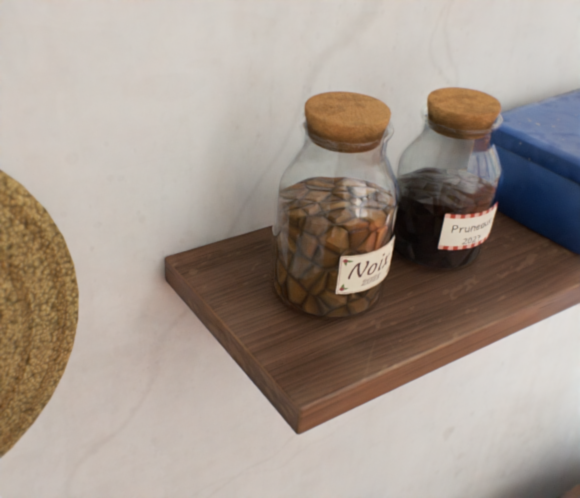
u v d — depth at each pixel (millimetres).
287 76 632
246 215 688
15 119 518
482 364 1132
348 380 536
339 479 1060
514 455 1401
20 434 663
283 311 599
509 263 680
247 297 611
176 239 655
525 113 759
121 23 525
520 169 719
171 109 583
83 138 553
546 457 1505
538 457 1479
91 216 592
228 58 589
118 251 625
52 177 556
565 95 808
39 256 566
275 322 586
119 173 586
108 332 666
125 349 689
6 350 588
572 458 1598
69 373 665
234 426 849
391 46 683
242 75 605
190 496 871
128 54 540
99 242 610
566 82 870
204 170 633
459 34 726
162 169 607
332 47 644
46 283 583
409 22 680
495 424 1277
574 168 671
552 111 767
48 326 607
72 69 522
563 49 834
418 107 747
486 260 682
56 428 691
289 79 635
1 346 581
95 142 561
